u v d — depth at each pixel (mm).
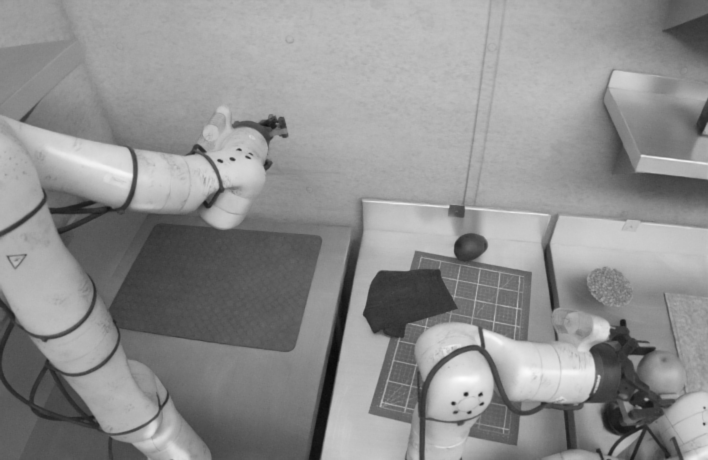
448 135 1055
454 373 458
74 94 993
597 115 960
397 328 1063
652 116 829
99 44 974
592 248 1216
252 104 1058
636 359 984
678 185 1053
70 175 435
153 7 901
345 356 1022
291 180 1212
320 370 1000
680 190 1063
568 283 1139
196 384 977
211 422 918
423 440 489
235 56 972
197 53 975
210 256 1224
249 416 928
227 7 892
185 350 1035
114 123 1138
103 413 560
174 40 955
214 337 1055
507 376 505
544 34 854
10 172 329
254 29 923
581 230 1184
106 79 1042
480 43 888
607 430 878
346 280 1481
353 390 966
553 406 542
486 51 899
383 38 909
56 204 976
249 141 701
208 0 883
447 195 1183
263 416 928
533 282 1145
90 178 444
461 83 958
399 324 1066
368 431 905
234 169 569
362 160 1138
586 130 991
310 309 1109
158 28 937
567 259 1193
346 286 1503
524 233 1219
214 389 969
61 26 911
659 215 1129
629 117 824
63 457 851
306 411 936
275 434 902
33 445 863
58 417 563
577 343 529
